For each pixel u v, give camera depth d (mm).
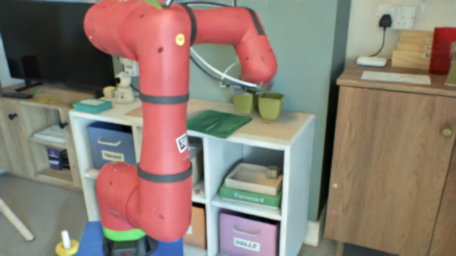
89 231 1269
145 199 940
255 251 1670
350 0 1713
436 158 1427
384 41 1746
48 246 1912
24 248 1899
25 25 2239
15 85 2493
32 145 2353
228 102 1804
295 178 1521
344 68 1853
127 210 1008
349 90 1449
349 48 1811
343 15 1628
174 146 903
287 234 1555
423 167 1456
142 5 879
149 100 859
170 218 949
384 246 1638
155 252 1177
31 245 1919
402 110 1407
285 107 1711
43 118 2392
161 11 817
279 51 1628
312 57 1588
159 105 861
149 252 1159
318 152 1734
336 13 1498
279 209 1545
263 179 1631
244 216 1827
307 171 1698
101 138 1748
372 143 1492
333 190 1626
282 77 1665
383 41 1705
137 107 1737
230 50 1705
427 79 1430
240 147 1800
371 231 1634
